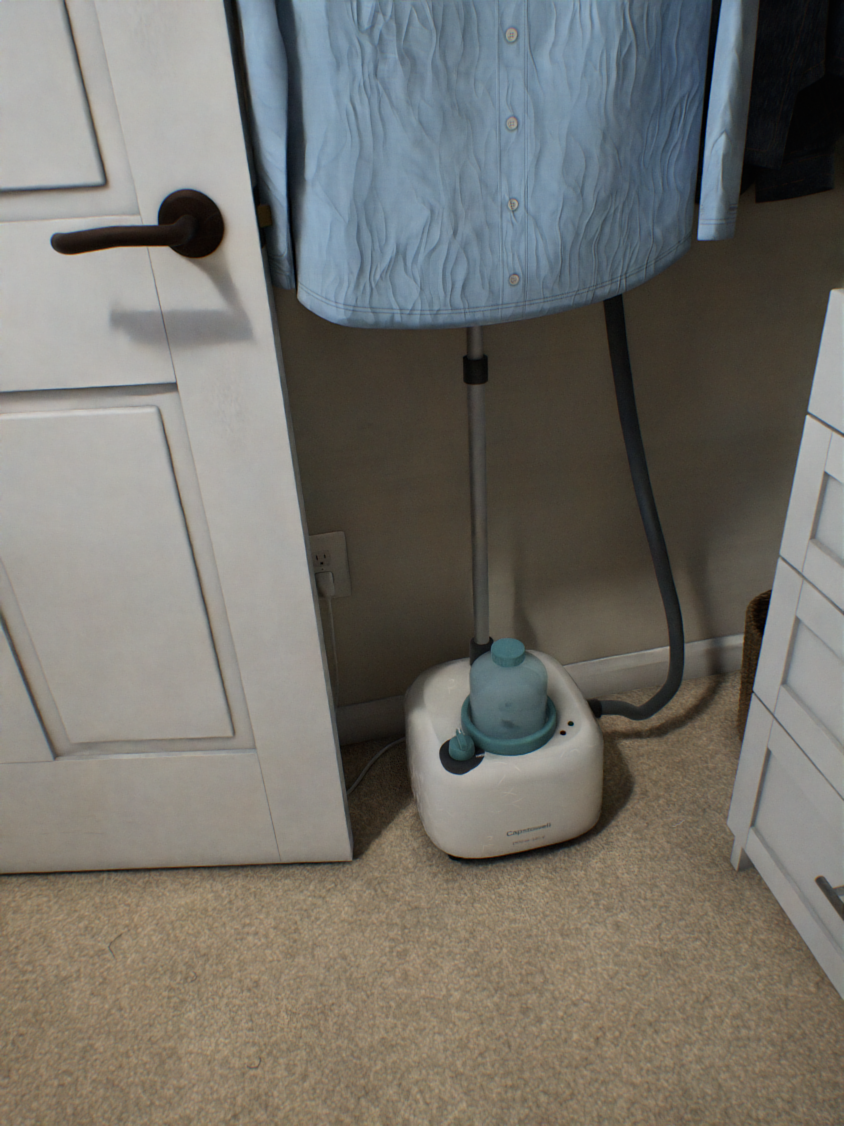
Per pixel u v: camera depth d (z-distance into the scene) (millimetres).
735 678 1666
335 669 1430
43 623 1094
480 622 1376
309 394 1227
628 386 1162
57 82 773
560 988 1152
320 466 1288
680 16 851
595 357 1291
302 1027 1126
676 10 844
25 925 1282
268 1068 1084
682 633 1410
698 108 916
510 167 869
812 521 935
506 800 1250
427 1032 1112
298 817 1282
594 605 1540
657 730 1557
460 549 1418
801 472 940
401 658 1509
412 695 1385
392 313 911
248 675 1136
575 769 1255
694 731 1549
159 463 974
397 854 1354
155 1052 1109
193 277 861
